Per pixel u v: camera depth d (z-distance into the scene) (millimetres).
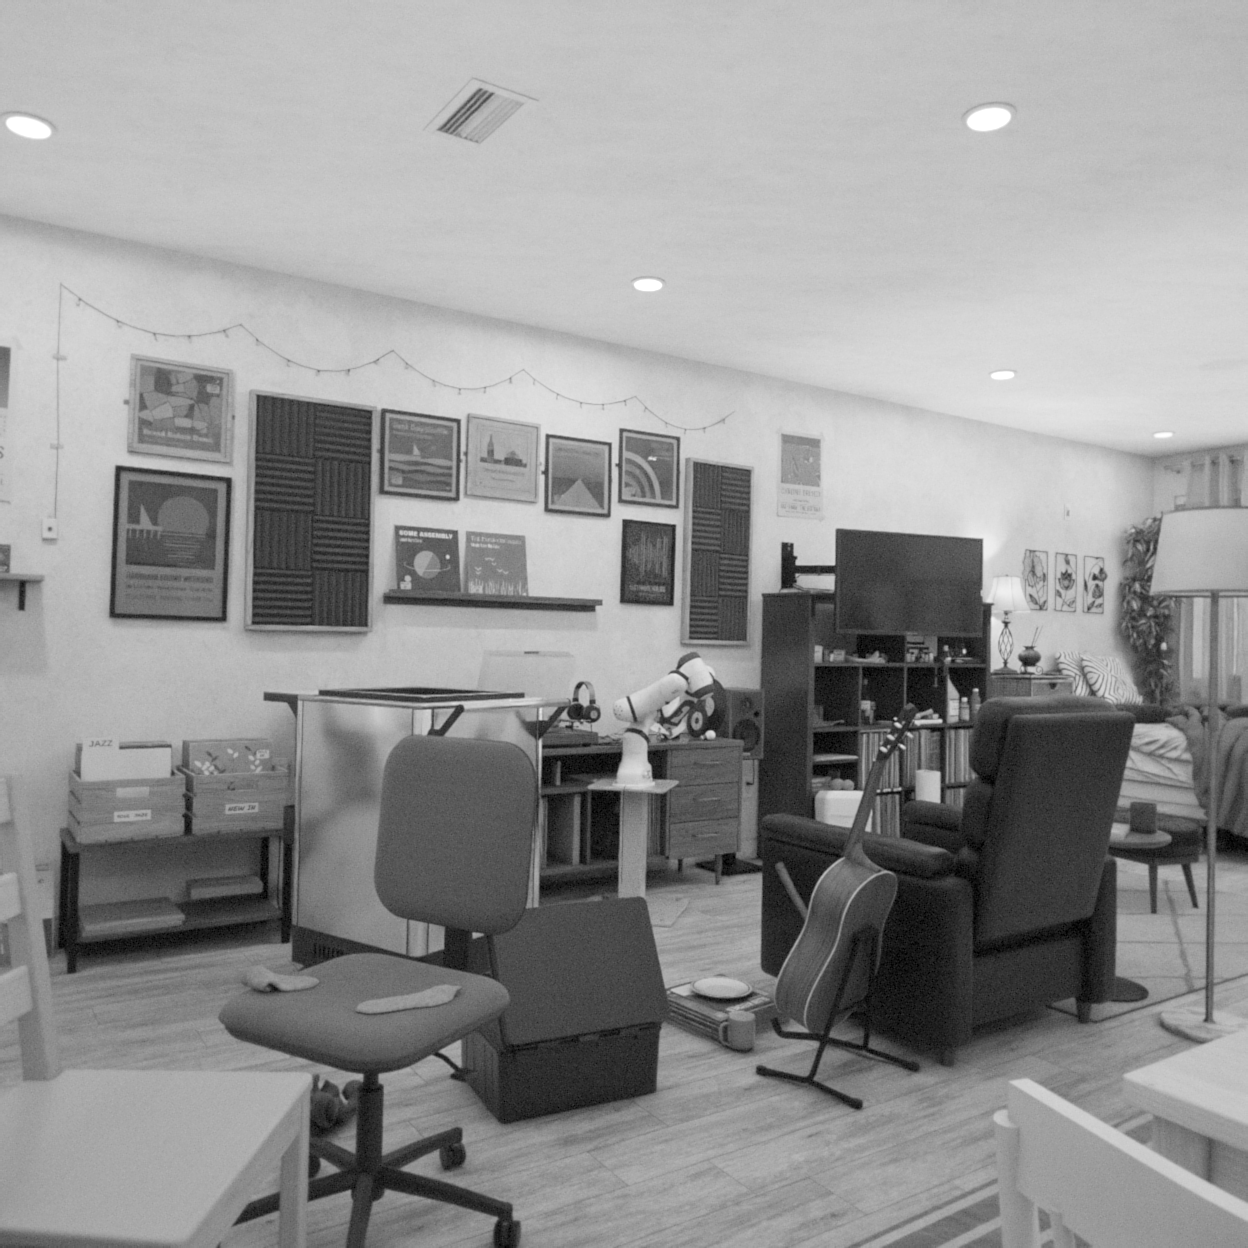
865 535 5536
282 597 4322
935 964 2907
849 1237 2090
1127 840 3485
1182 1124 1070
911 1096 2753
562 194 3534
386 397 4617
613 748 4706
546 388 5068
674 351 5410
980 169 3282
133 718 4047
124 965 3686
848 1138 2511
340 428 4465
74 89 2917
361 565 4520
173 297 4129
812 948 2798
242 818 3901
